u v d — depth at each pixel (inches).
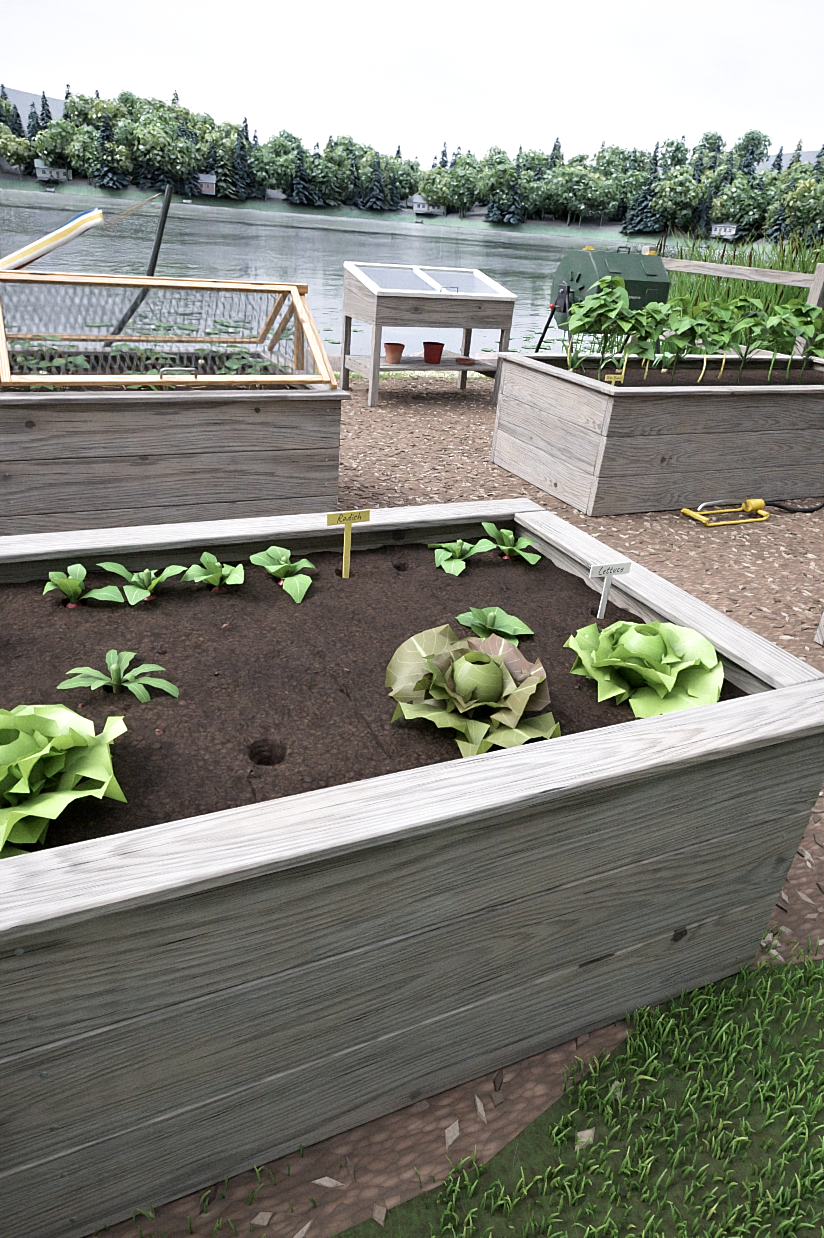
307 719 43.87
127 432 101.48
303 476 114.02
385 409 205.46
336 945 35.94
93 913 28.25
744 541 134.90
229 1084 37.19
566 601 60.21
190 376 102.60
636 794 40.30
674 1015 51.04
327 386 114.37
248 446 108.77
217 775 38.98
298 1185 40.72
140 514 106.81
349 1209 39.92
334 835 32.15
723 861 46.89
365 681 47.98
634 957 47.60
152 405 101.27
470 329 230.97
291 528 62.56
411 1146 42.85
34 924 27.42
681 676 48.70
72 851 30.29
